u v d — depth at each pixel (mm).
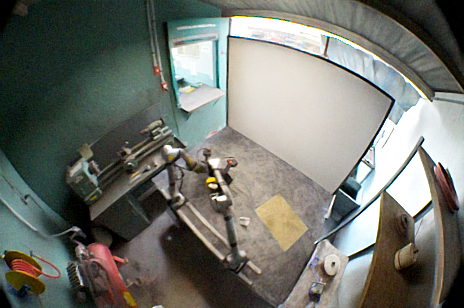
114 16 712
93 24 606
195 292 1285
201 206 1119
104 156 1317
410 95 566
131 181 1280
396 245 323
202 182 1263
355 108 707
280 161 1424
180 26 1198
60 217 982
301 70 864
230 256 745
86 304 543
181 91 2176
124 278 1252
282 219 1040
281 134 1297
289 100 1066
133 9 799
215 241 946
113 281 851
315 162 1165
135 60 1145
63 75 622
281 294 689
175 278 1374
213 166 831
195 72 2560
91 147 1143
